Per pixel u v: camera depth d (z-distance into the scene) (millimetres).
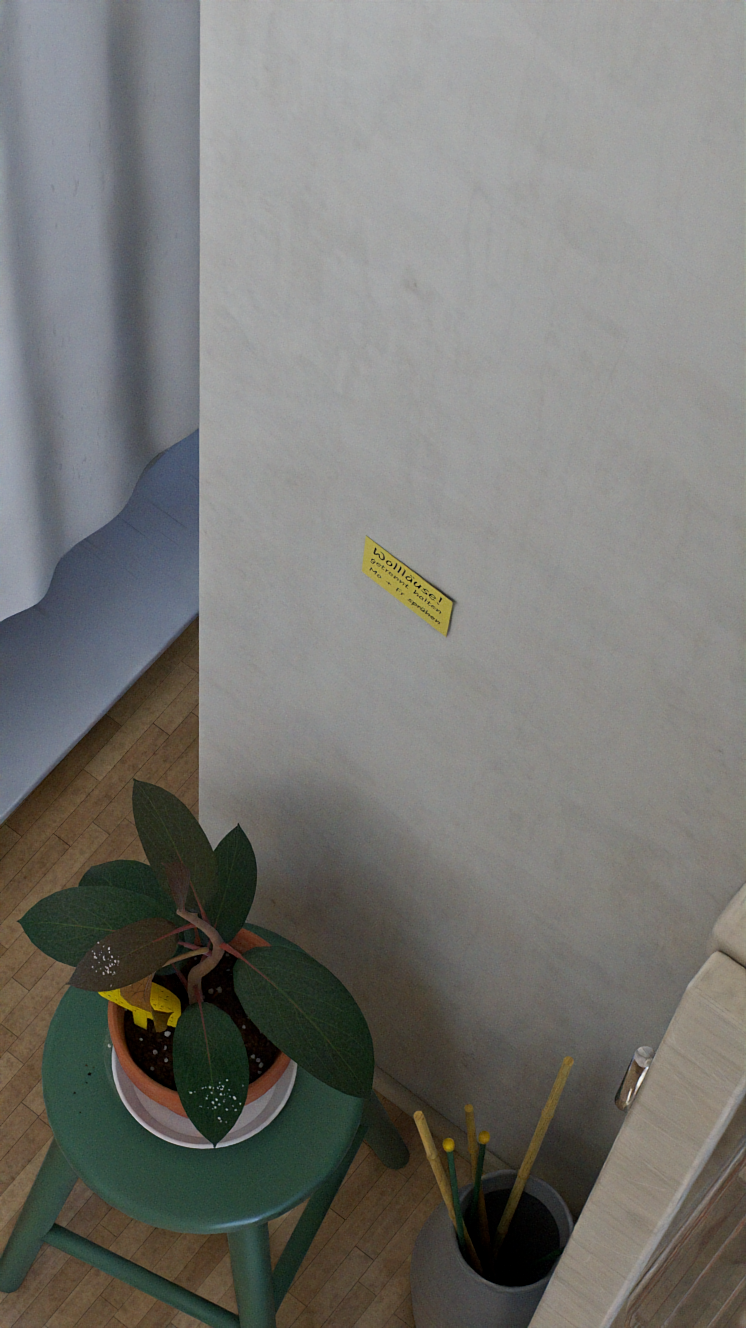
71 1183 2412
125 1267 2523
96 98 1740
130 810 2887
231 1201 2248
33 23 1630
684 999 969
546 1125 2256
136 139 1842
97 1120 2277
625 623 1725
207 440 1927
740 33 1244
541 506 1685
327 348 1715
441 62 1412
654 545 1630
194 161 1921
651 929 2048
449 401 1664
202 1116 2062
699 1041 987
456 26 1381
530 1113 2537
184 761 2909
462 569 1817
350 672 2062
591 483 1625
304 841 2398
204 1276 2690
